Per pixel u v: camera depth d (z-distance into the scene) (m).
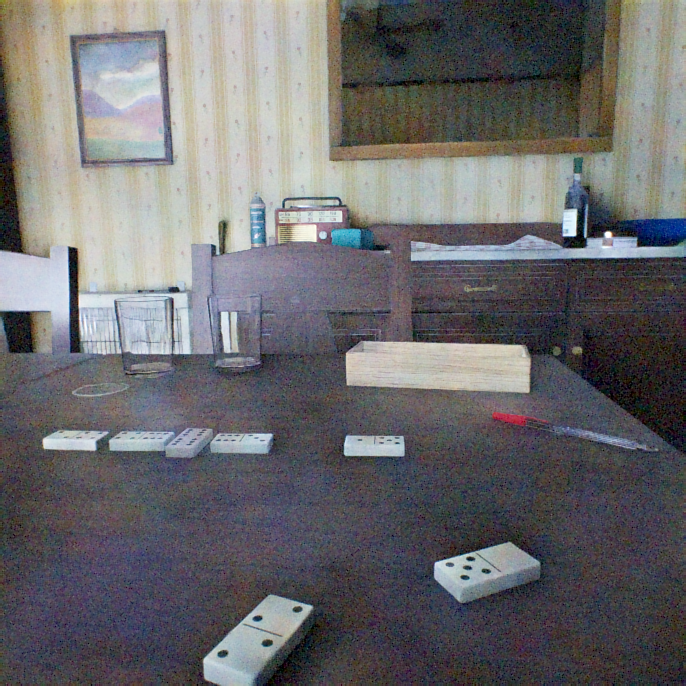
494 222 2.354
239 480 0.421
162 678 0.229
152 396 0.662
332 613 0.267
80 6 2.371
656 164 2.257
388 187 2.372
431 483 0.410
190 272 2.514
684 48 2.179
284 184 2.411
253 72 2.348
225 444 0.474
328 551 0.321
